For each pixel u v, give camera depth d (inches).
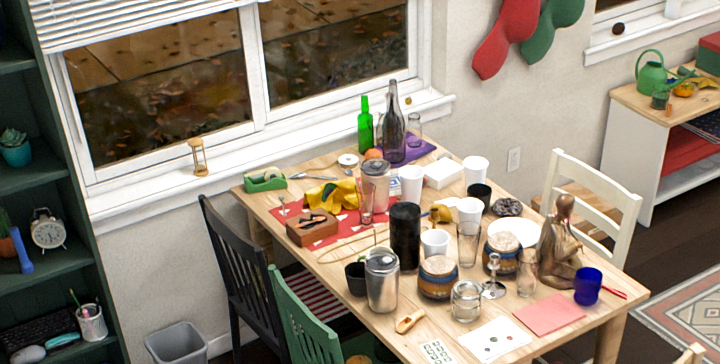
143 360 138.34
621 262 122.65
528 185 168.90
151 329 135.93
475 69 142.74
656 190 167.76
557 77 157.26
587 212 125.17
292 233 117.82
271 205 124.74
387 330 105.36
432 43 141.73
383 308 106.67
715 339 148.80
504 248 110.46
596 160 176.80
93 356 131.24
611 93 166.02
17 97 104.62
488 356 101.88
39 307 121.59
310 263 114.93
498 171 161.84
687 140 176.26
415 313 106.16
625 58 165.00
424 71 144.24
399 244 110.80
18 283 107.37
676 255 166.31
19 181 101.06
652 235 171.00
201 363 133.02
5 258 111.04
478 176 123.56
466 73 144.40
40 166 103.42
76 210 108.76
